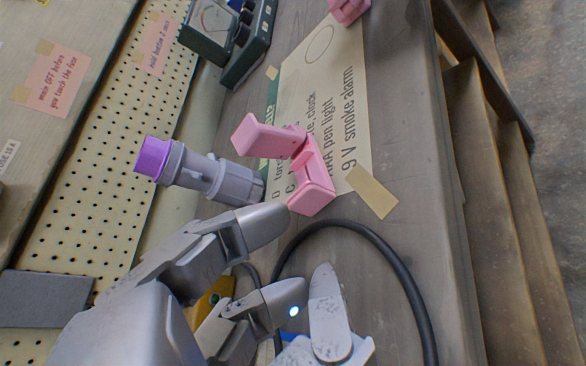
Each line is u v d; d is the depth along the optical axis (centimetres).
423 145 19.1
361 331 18.4
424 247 16.7
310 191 22.8
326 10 39.0
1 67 43.4
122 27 57.7
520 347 37.7
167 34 66.1
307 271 24.6
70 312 41.8
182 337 8.3
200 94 69.8
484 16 93.8
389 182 20.4
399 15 25.7
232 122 59.6
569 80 82.7
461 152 53.1
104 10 56.1
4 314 37.5
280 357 8.8
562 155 78.4
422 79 21.0
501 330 39.9
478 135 51.5
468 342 14.2
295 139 27.3
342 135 26.8
